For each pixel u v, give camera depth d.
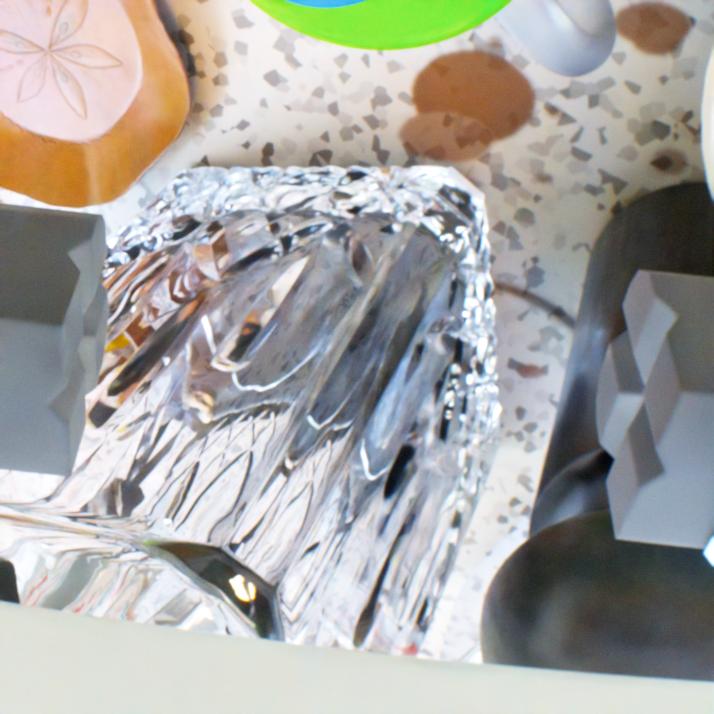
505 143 0.269
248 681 0.051
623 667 0.150
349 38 0.198
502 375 0.302
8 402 0.092
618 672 0.151
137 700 0.051
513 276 0.286
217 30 0.296
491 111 0.267
